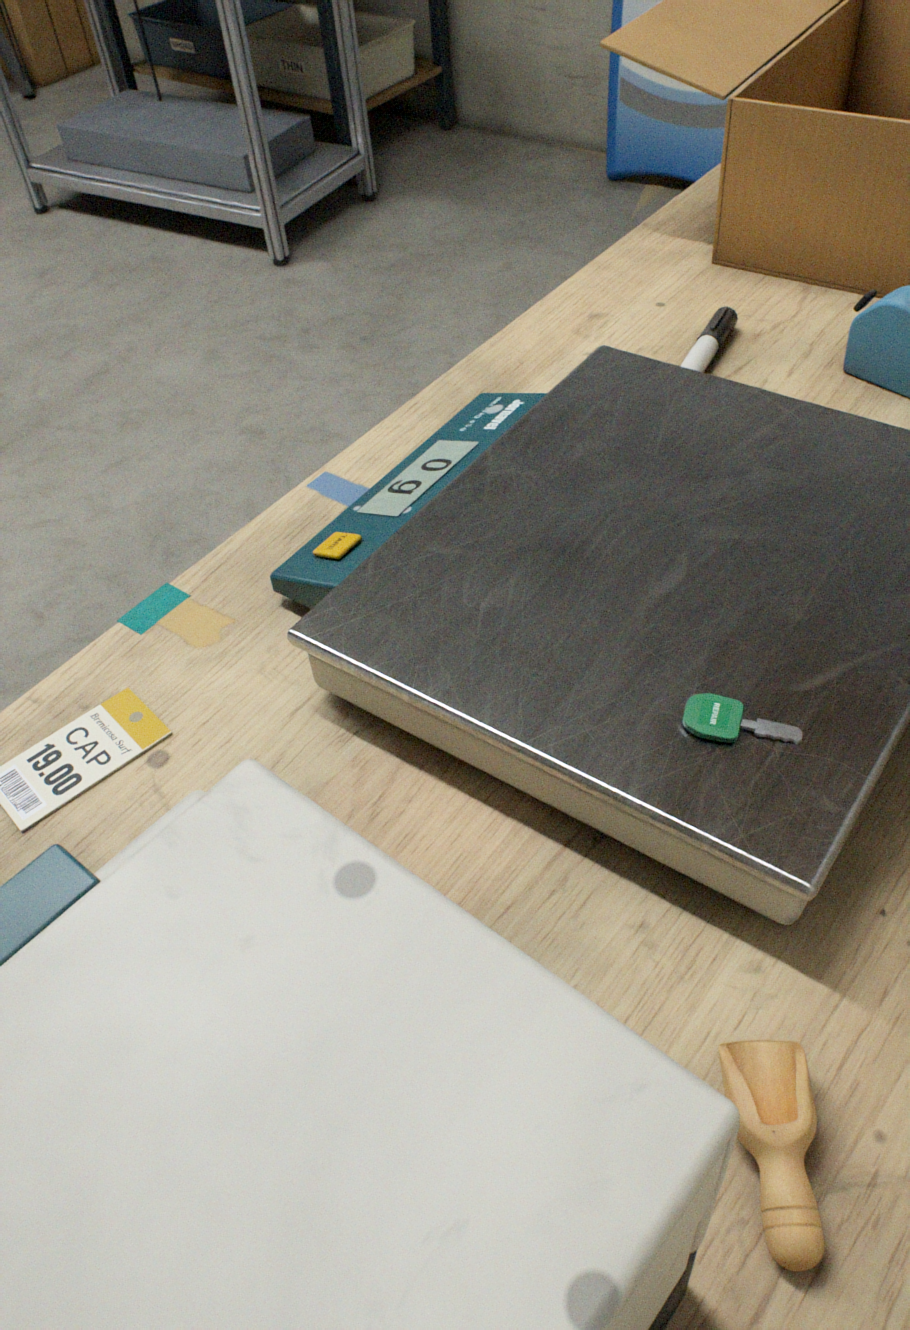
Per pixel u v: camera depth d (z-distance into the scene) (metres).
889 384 0.734
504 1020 0.279
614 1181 0.249
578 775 0.465
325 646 0.532
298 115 3.040
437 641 0.528
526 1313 0.232
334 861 0.317
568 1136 0.257
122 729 0.570
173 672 0.601
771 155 0.803
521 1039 0.275
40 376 2.620
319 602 0.556
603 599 0.540
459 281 2.796
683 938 0.463
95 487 2.275
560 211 3.044
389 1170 0.255
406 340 2.605
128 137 3.028
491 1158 0.255
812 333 0.798
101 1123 0.268
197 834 0.328
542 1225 0.244
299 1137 0.262
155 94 3.264
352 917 0.304
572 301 0.861
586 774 0.464
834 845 0.430
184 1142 0.263
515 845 0.503
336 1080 0.271
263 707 0.577
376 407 2.407
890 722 0.471
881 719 0.472
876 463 0.600
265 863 0.319
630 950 0.461
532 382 0.781
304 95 3.305
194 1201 0.254
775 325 0.811
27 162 3.218
